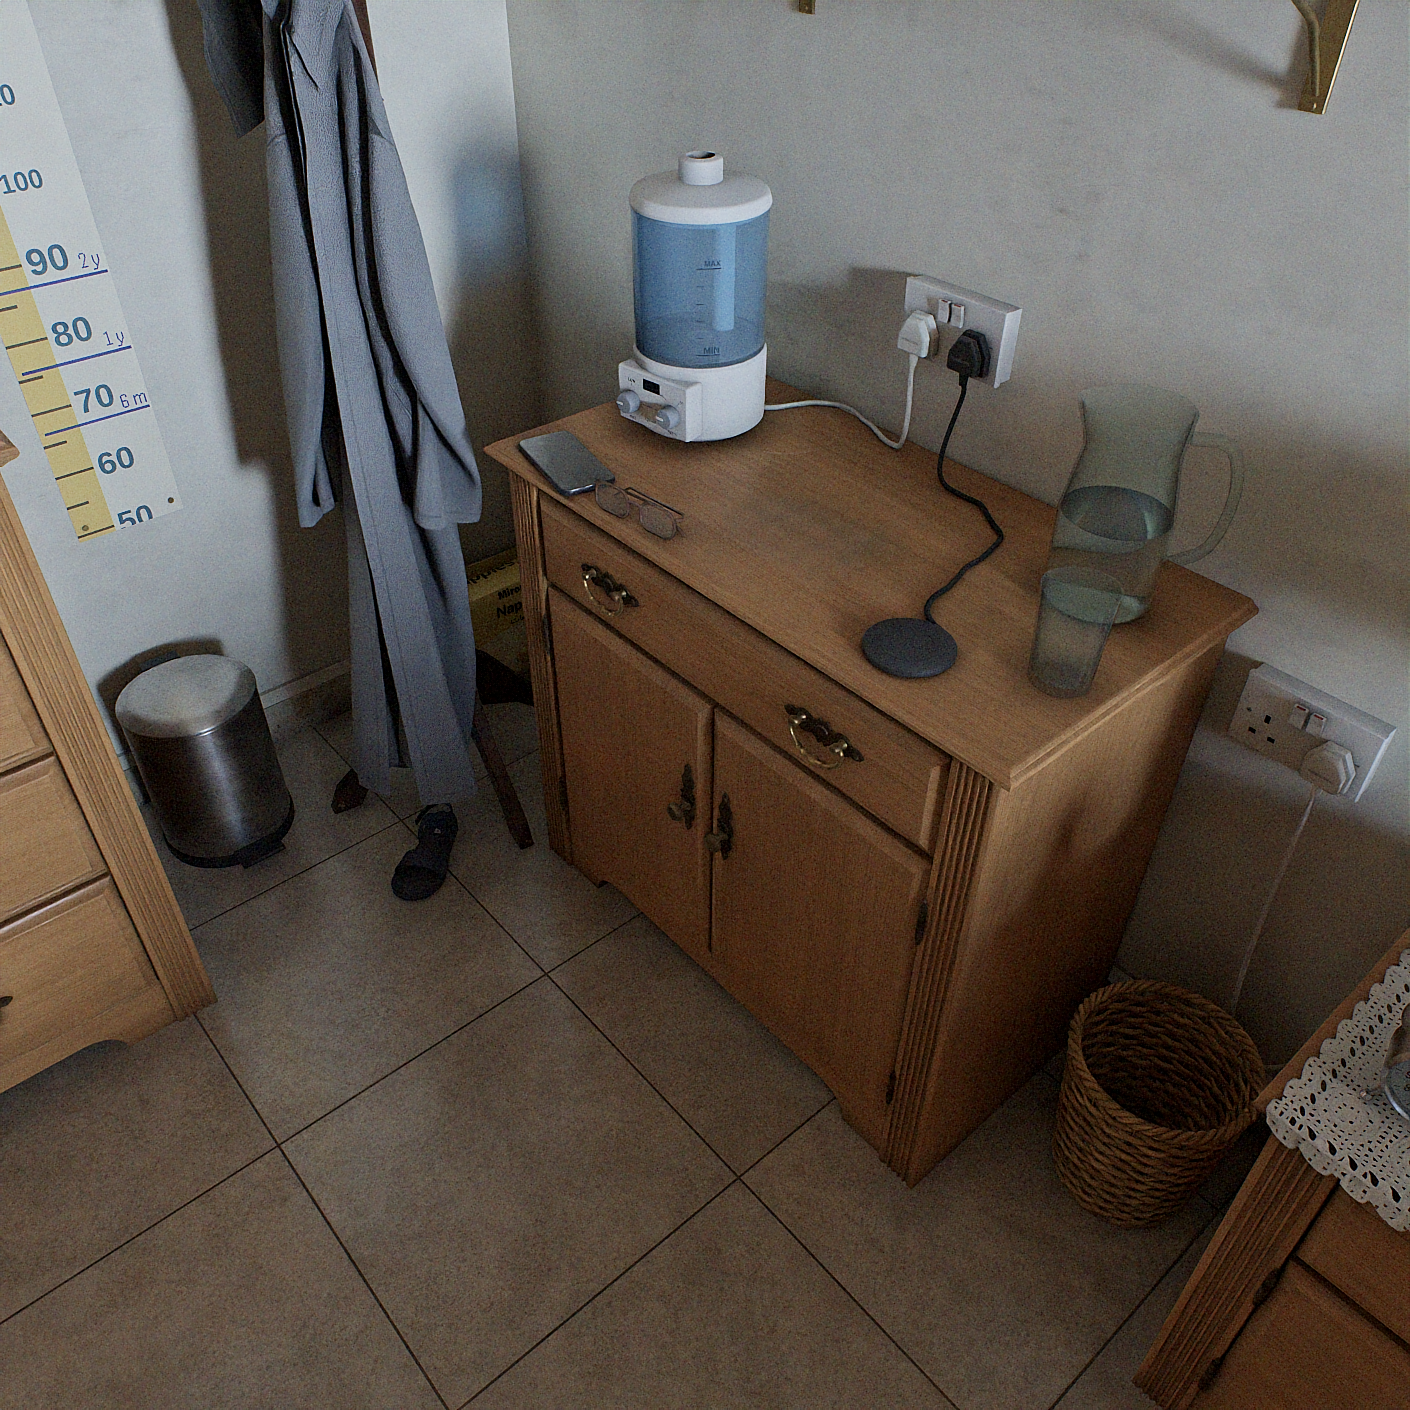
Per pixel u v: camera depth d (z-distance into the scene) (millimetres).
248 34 1384
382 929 1848
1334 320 1090
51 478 1713
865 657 1166
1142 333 1240
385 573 1623
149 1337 1376
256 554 1990
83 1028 1610
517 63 1854
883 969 1347
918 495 1416
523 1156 1553
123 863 1517
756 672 1293
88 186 1565
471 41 1809
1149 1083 1554
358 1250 1456
